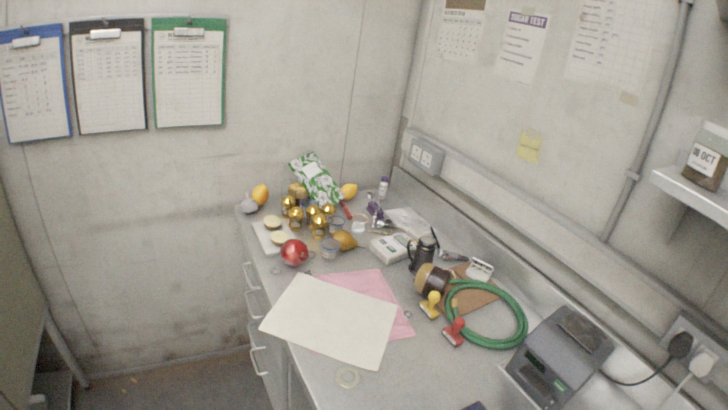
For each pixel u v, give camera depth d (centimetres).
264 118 111.1
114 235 102.0
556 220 77.8
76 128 81.3
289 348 66.7
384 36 117.1
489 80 95.5
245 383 142.8
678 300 50.4
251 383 143.5
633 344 61.8
